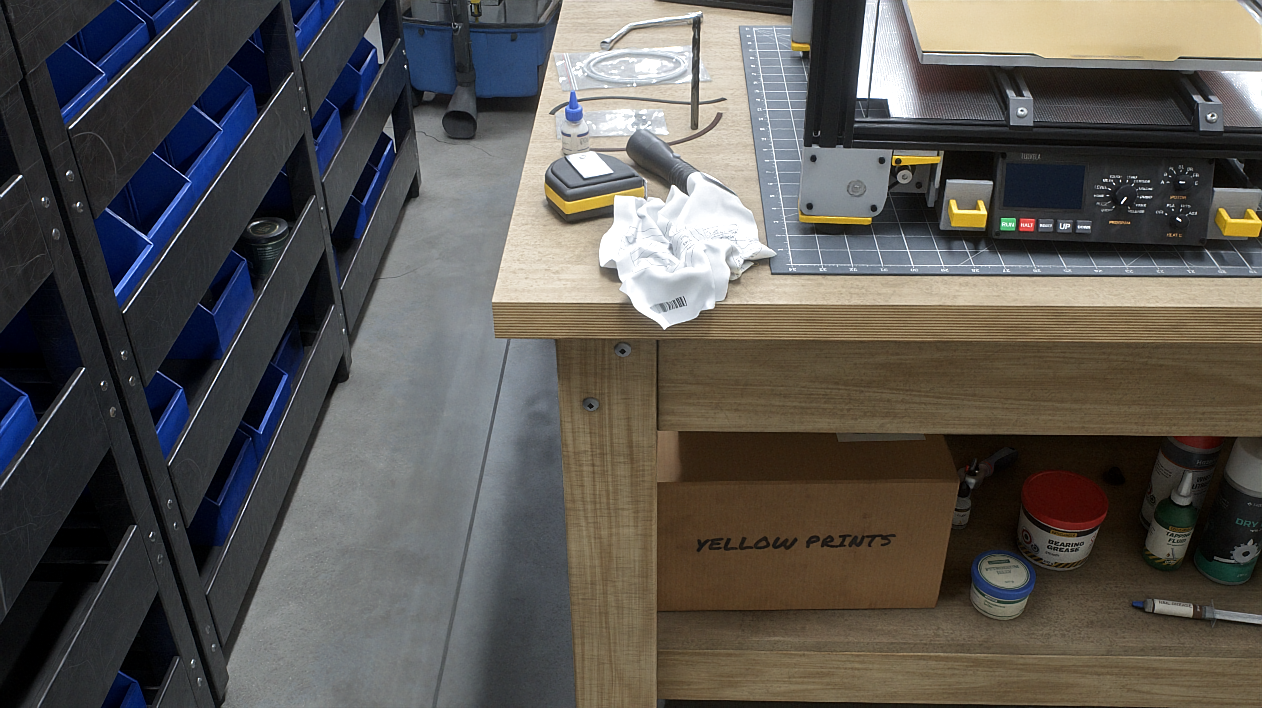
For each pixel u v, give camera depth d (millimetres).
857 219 1038
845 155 1007
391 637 1676
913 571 1384
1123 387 1070
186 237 1431
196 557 1684
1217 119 966
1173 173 990
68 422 1152
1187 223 985
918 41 1045
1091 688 1412
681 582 1392
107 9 1421
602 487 1141
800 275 1003
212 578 1529
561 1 3124
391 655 1649
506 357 2243
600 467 1127
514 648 1657
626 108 1298
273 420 1849
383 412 2107
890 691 1426
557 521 1869
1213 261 1009
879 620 1406
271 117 1733
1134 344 1044
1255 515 1382
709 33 1490
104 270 1227
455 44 2947
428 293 2437
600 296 979
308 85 1909
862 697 1433
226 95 1826
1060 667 1393
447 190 2819
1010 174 1001
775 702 1576
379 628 1690
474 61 3055
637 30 1502
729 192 1084
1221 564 1434
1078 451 1659
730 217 1070
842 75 968
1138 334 973
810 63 964
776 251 1031
